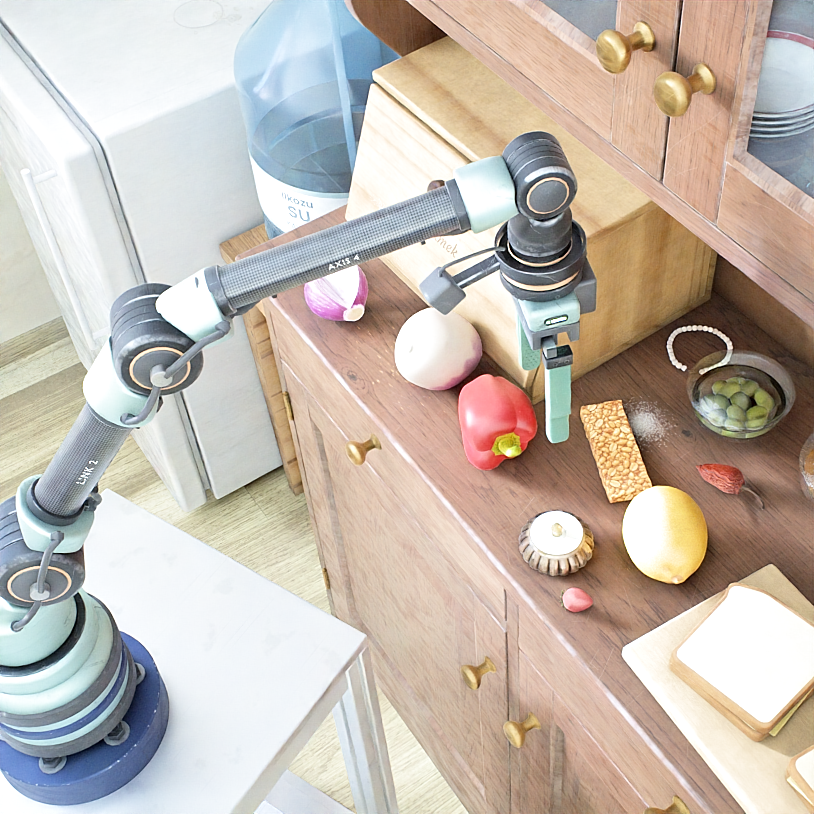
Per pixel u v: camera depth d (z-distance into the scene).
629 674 1.124
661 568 1.141
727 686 1.063
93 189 1.742
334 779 2.000
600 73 0.972
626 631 1.151
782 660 1.075
